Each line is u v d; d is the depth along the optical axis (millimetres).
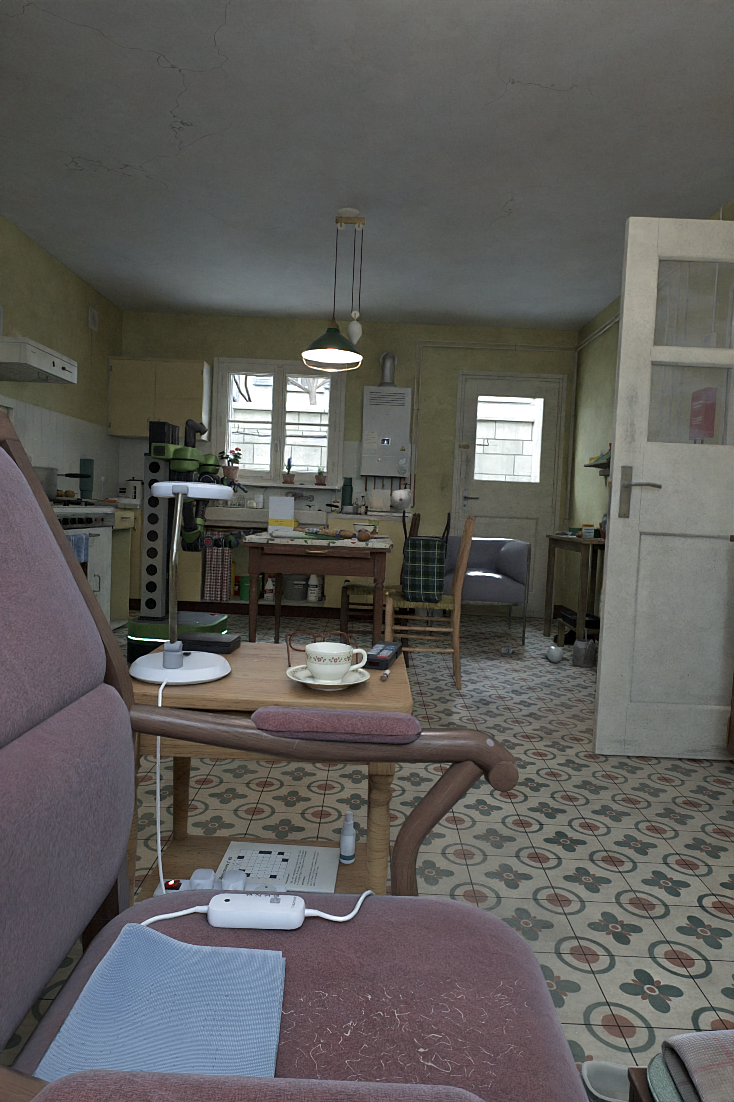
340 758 898
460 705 3260
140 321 6007
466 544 3494
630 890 1699
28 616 660
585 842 1939
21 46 2506
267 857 1372
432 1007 663
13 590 655
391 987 690
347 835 1365
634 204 3547
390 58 2483
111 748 724
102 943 744
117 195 3708
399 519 5488
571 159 3128
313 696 1073
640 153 3051
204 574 5654
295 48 2451
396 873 920
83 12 2316
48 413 4725
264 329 6004
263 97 2755
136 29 2388
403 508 5662
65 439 5002
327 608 5613
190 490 1135
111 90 2753
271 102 2787
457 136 2978
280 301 5514
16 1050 1129
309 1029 634
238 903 775
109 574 4429
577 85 2590
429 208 3700
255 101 2785
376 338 6002
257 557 3410
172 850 1392
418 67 2526
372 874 1095
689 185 3321
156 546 3705
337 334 3775
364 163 3247
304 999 673
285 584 5752
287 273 4839
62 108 2897
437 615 5813
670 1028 1242
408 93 2686
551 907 1610
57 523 858
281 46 2444
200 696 1052
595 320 5533
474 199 3570
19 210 3962
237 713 1090
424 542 3468
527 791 2280
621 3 2169
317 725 884
